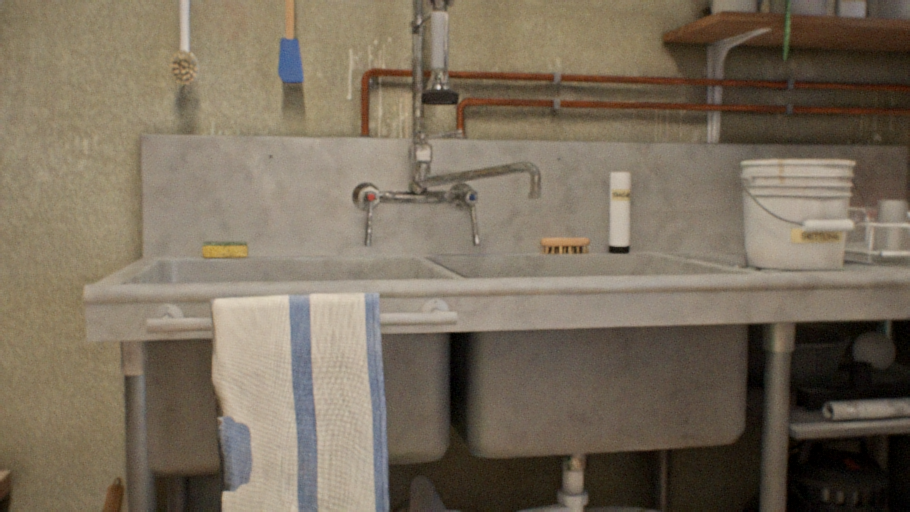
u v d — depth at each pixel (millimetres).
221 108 1777
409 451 1362
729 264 1672
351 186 1797
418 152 1702
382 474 1226
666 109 1939
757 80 1973
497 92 1887
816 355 1739
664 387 1437
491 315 1328
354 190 1793
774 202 1536
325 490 1205
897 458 2117
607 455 2008
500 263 1811
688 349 1439
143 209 1721
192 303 1240
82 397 1771
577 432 1413
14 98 1700
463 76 1839
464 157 1839
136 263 1595
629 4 1928
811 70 2028
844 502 1700
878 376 1887
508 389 1384
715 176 1954
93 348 1768
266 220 1770
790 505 1768
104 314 1218
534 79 1871
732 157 1958
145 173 1716
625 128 1950
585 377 1408
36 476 1767
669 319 1386
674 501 2051
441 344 1360
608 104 1905
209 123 1775
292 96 1803
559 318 1350
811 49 2023
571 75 1885
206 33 1760
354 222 1805
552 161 1877
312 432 1200
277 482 1189
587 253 1871
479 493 1955
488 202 1857
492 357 1374
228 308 1181
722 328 1448
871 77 2060
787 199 1522
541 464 1978
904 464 2093
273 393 1185
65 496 1781
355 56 1820
